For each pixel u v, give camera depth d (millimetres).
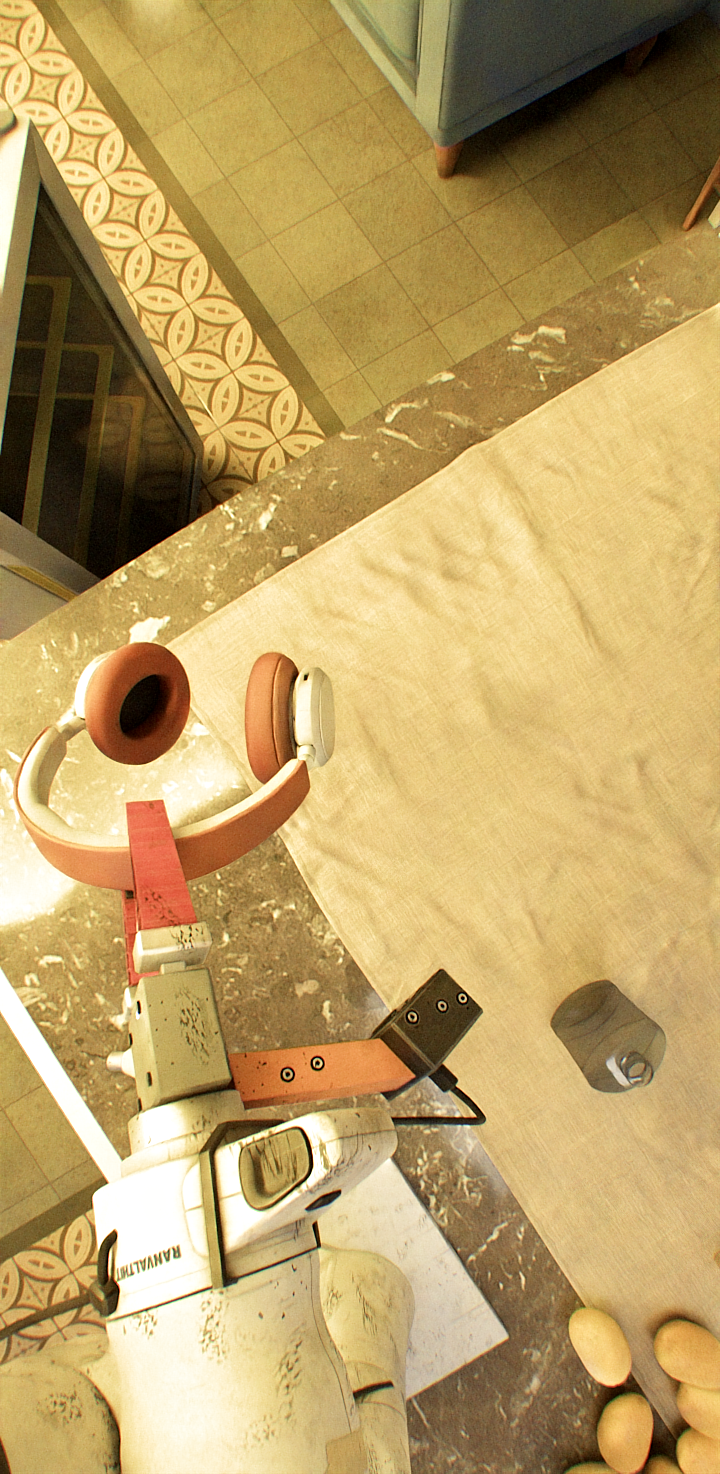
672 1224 809
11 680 831
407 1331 748
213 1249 245
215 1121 295
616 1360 752
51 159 775
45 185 772
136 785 827
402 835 823
